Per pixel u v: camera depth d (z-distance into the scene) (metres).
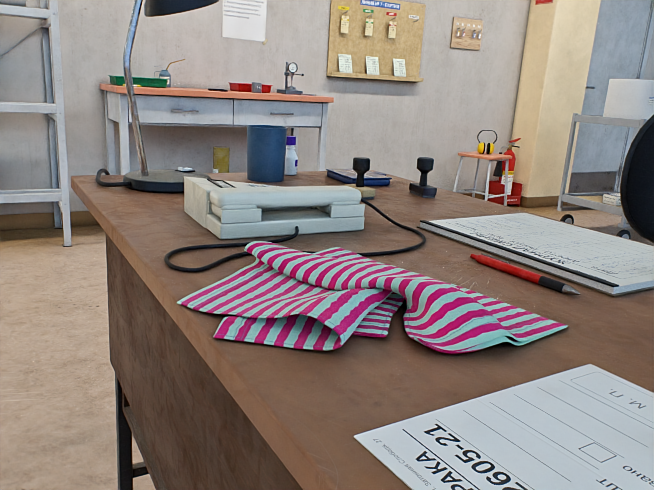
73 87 3.531
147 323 0.818
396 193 1.113
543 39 4.915
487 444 0.337
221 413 0.568
